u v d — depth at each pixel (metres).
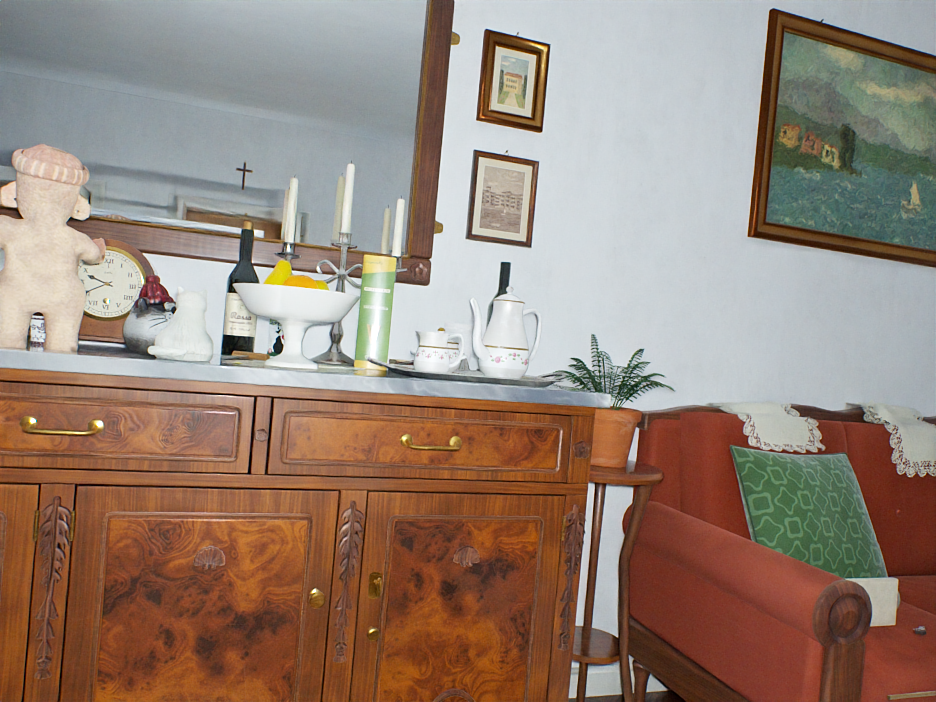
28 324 1.236
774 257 2.263
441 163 1.906
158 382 1.248
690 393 2.186
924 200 2.443
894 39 2.377
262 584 1.316
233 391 1.288
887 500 2.122
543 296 2.017
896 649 1.524
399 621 1.402
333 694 1.371
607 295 2.081
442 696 1.429
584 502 1.524
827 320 2.341
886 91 2.368
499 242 1.950
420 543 1.408
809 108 2.272
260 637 1.319
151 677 1.263
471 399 1.433
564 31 2.001
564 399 1.465
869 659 1.479
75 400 1.205
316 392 1.335
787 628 1.472
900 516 2.128
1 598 1.187
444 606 1.430
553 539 1.504
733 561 1.611
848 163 2.332
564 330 2.043
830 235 2.309
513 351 1.574
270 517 1.316
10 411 1.175
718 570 1.645
